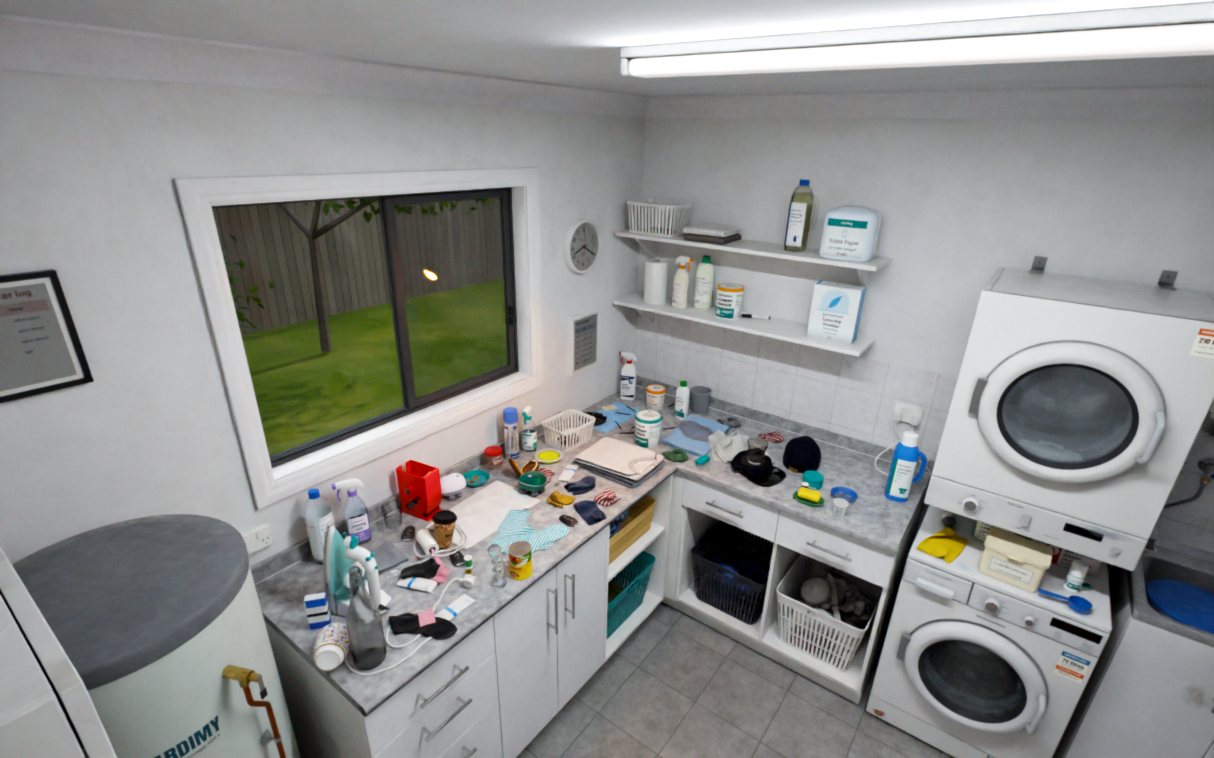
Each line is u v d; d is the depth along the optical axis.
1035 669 2.021
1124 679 1.973
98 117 1.325
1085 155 2.010
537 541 2.097
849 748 2.374
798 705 2.550
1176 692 1.895
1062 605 1.955
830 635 2.514
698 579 2.967
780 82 2.004
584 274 2.872
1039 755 2.125
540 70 1.832
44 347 1.335
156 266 1.481
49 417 1.388
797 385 2.886
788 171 2.610
